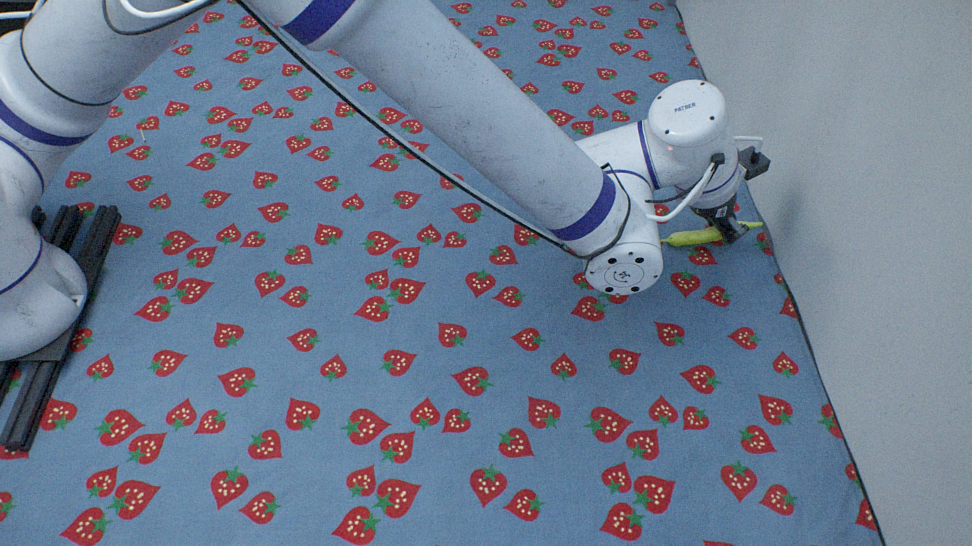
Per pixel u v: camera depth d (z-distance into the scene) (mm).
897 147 870
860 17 949
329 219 1216
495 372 1032
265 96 1428
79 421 958
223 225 1198
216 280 1123
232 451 939
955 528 759
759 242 1216
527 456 950
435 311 1099
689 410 1003
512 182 774
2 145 894
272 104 1412
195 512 885
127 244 1164
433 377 1023
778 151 1185
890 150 886
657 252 855
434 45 665
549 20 1646
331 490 910
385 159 1318
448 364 1038
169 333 1055
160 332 1056
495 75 716
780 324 1105
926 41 816
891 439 882
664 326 1095
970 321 746
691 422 991
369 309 1097
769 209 1230
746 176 1062
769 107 1218
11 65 858
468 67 690
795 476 943
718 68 1456
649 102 1458
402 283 1132
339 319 1083
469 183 1285
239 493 903
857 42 956
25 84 857
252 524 878
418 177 1290
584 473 937
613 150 950
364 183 1275
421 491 914
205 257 1152
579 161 793
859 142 954
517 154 746
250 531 873
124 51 815
